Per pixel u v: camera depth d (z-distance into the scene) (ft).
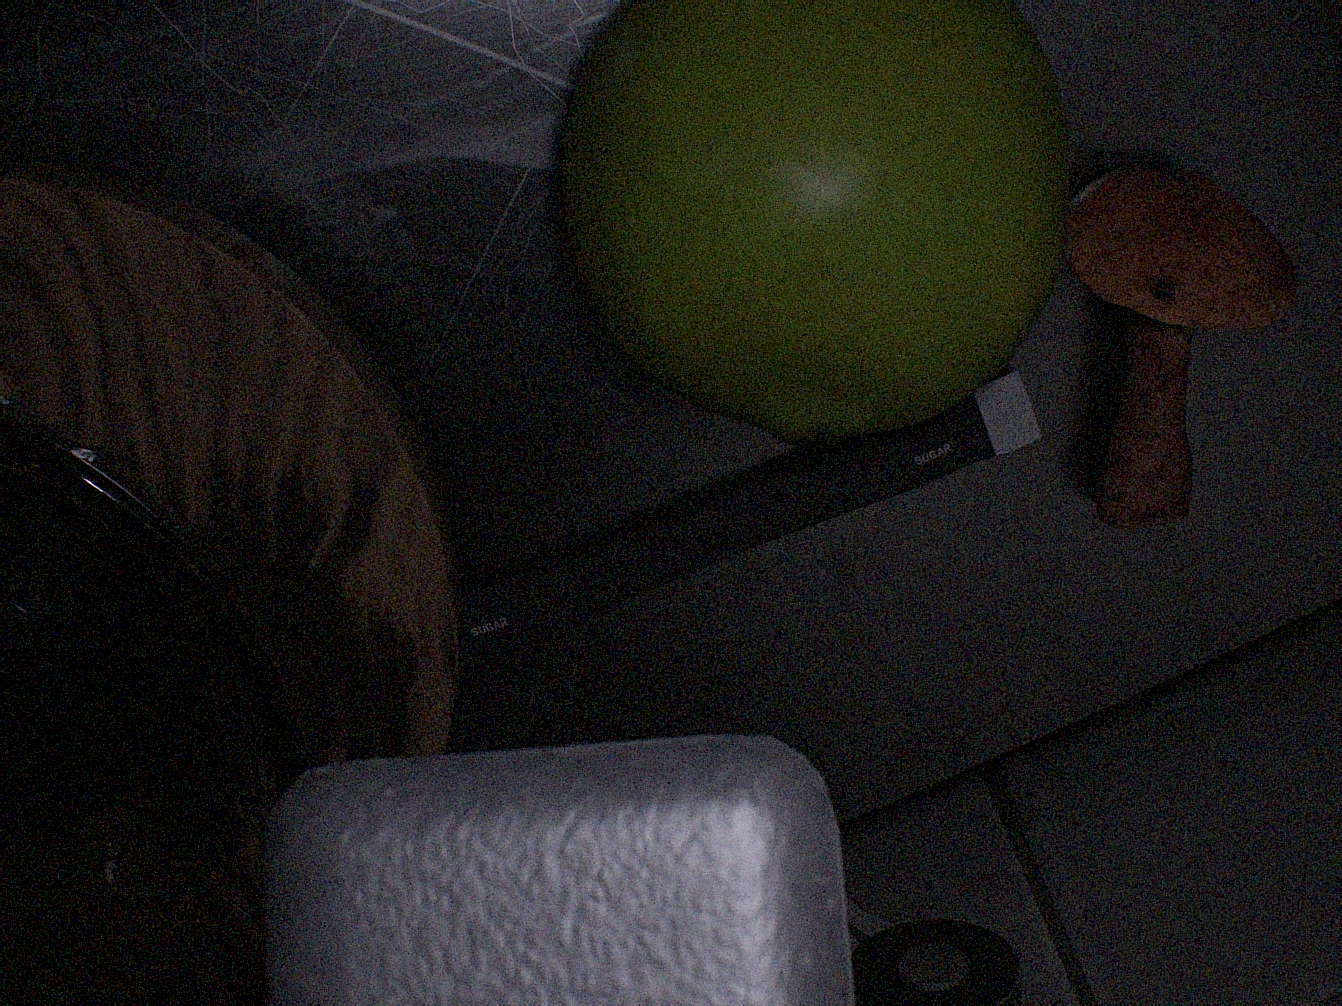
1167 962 1.027
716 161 0.724
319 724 0.906
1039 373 0.977
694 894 0.177
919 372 0.765
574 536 0.991
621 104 0.751
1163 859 1.115
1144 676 1.042
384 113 0.910
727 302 0.739
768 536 0.977
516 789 0.182
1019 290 0.762
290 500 0.866
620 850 0.179
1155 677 1.042
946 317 0.748
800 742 1.041
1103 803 1.198
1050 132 0.768
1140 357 0.926
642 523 0.991
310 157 0.915
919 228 0.723
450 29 0.898
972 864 1.202
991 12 0.758
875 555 1.006
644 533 0.974
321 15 0.891
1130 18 0.916
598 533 0.991
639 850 0.179
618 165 0.751
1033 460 0.993
